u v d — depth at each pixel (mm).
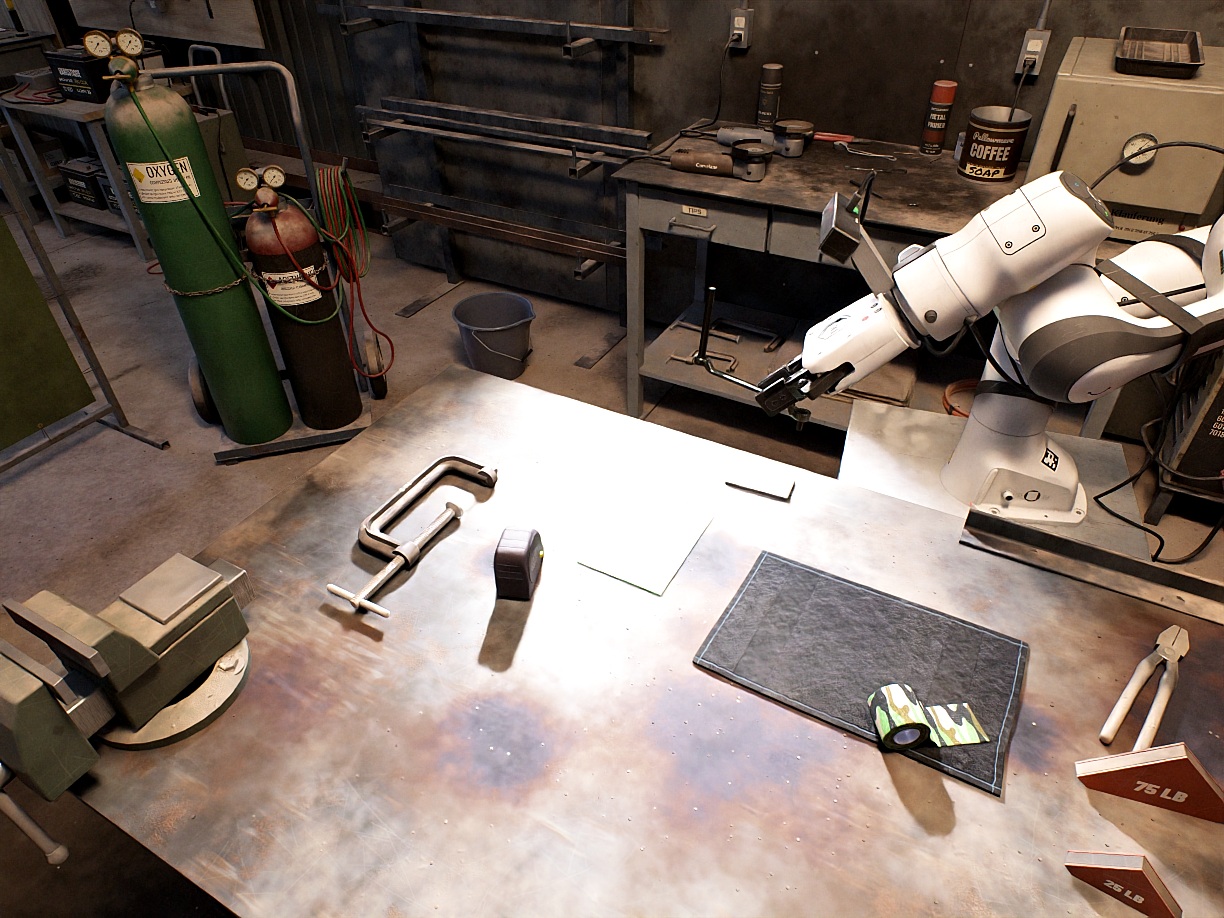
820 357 808
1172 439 2362
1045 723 899
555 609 1043
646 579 1080
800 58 2548
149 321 3554
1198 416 2179
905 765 861
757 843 796
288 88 2397
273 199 2290
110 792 849
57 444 2826
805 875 771
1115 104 1725
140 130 2099
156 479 2661
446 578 1090
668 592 1064
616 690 942
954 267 740
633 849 793
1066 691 933
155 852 798
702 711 918
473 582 1084
